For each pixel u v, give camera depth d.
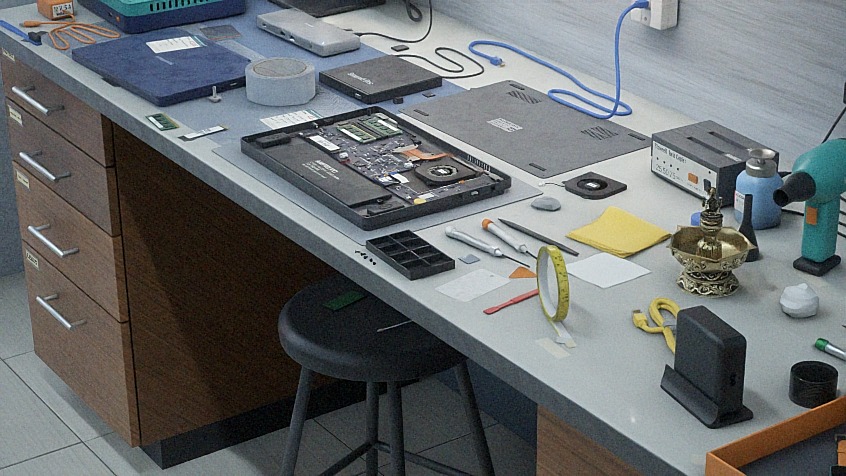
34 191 3.279
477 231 2.317
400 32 3.096
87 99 2.864
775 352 2.003
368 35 3.082
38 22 3.144
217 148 2.594
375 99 2.763
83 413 3.441
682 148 2.411
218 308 3.183
